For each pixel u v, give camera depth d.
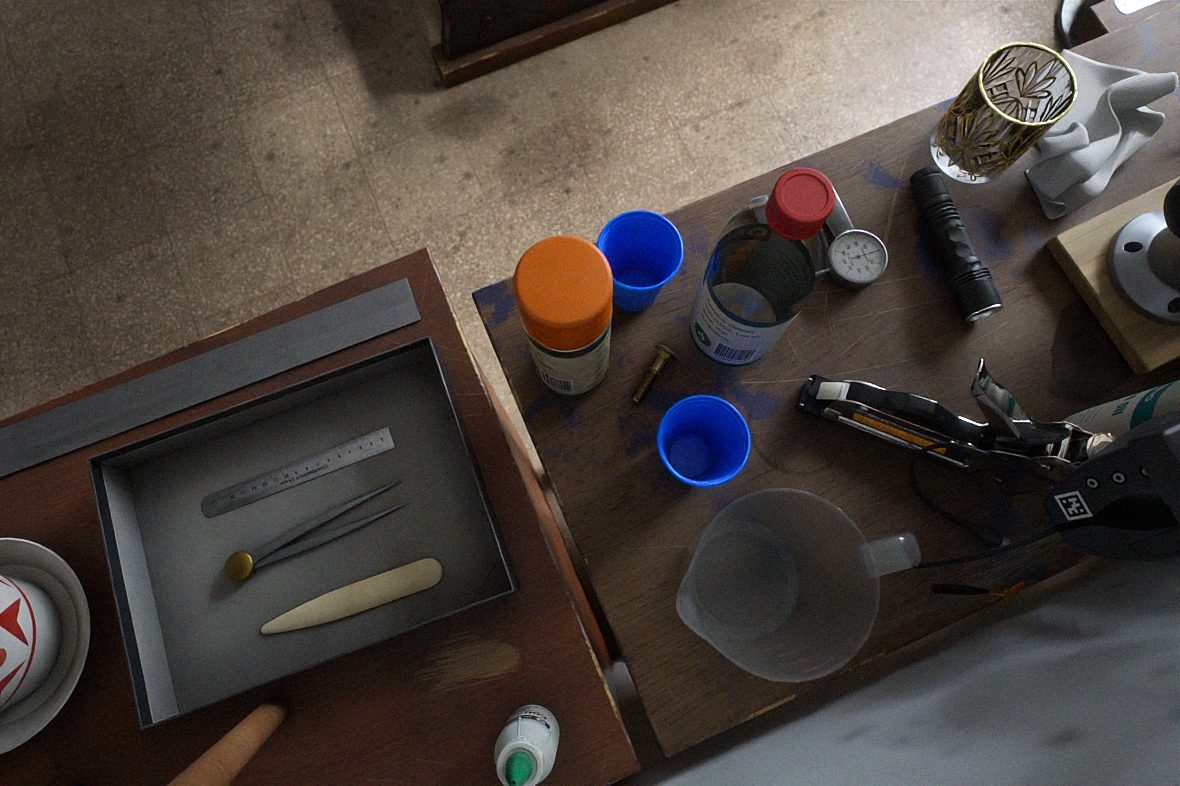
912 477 0.589
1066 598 0.573
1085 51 0.696
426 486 0.610
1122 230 0.621
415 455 0.617
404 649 0.581
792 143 1.720
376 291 0.655
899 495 0.599
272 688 0.576
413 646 0.581
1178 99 0.681
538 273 0.450
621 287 0.577
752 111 1.744
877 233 0.656
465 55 1.735
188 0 1.871
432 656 0.579
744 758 0.538
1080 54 0.696
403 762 0.560
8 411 1.613
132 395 0.636
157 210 1.725
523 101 1.768
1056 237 0.631
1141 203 0.636
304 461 0.617
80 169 1.758
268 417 0.628
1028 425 0.494
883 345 0.631
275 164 1.746
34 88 1.819
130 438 0.629
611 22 1.797
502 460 0.616
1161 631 0.438
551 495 1.535
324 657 0.579
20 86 1.821
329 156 1.747
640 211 0.575
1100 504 0.408
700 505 0.602
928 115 0.684
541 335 0.468
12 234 1.721
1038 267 0.644
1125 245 0.619
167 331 1.649
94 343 1.647
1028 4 1.796
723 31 1.802
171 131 1.777
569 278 0.449
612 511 0.603
